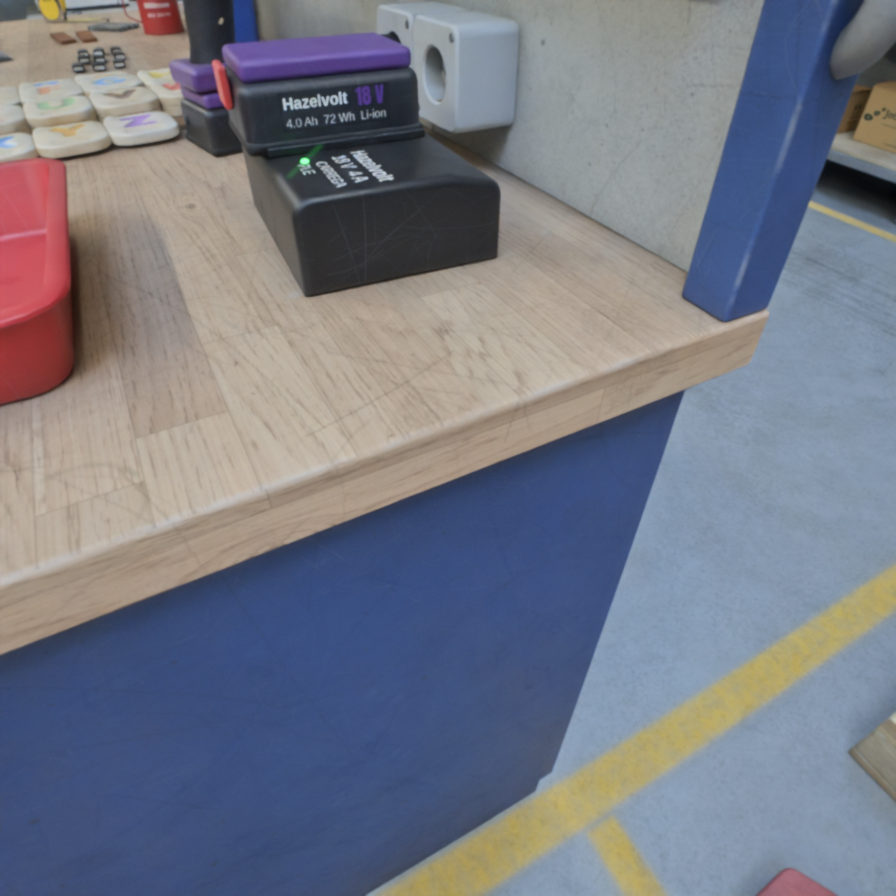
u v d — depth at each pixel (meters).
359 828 0.620
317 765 0.474
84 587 0.228
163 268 0.385
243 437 0.265
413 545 0.351
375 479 0.271
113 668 0.292
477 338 0.324
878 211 2.755
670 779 0.967
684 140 0.347
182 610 0.291
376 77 0.367
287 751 0.435
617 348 0.317
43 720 0.291
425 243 0.363
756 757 0.991
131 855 0.420
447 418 0.275
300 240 0.331
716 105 0.321
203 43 0.511
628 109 0.376
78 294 0.361
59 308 0.285
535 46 0.431
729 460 1.518
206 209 0.458
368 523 0.319
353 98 0.367
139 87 0.664
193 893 0.518
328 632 0.365
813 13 0.240
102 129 0.574
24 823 0.335
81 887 0.414
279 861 0.569
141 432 0.267
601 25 0.372
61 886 0.400
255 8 0.992
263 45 0.372
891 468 1.498
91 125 0.586
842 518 1.376
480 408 0.281
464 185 0.350
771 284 0.333
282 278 0.374
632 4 0.346
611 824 0.920
